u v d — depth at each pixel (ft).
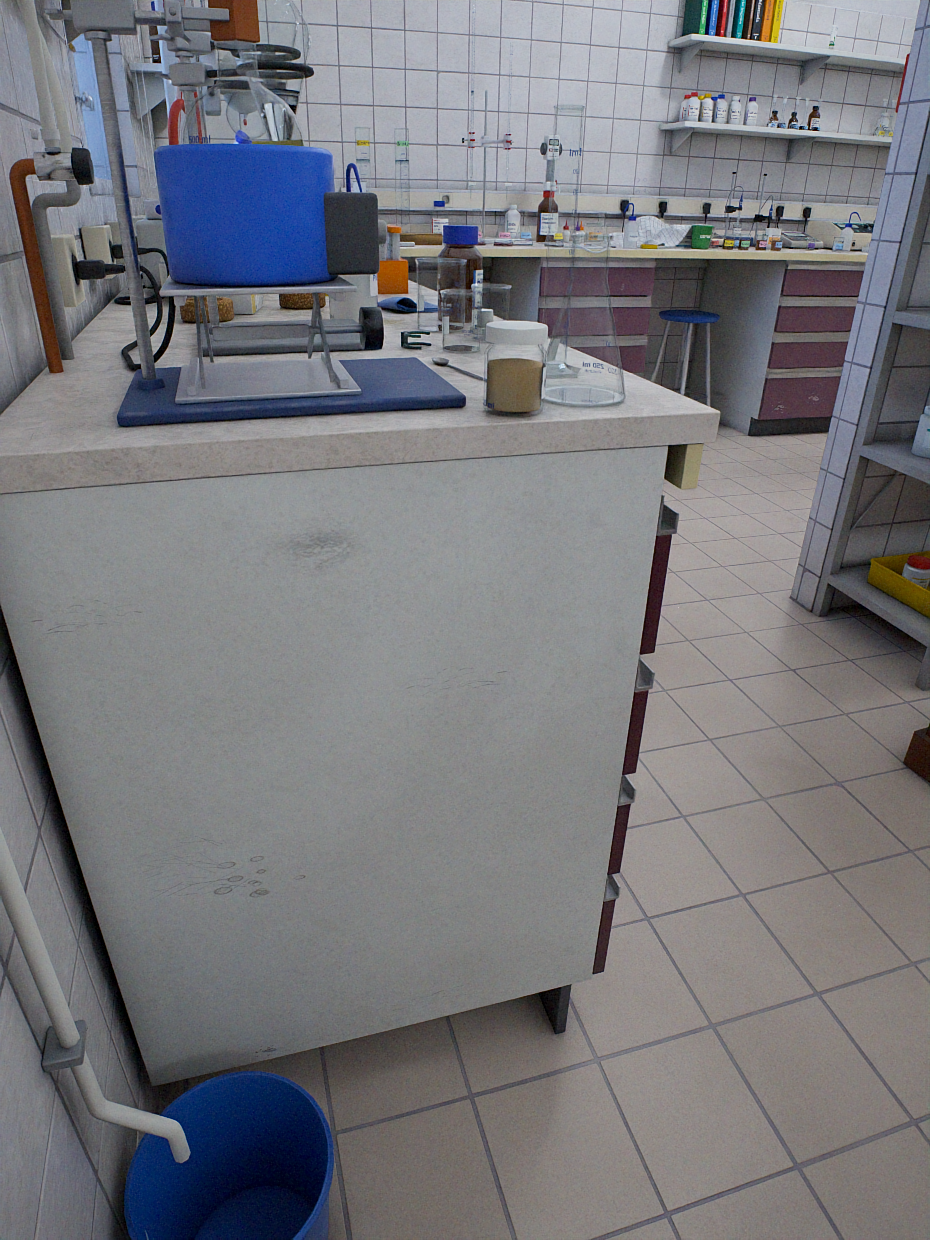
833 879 4.582
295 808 2.619
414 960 3.152
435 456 2.177
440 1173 3.140
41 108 2.379
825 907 4.395
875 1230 2.952
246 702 2.378
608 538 2.473
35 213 2.711
